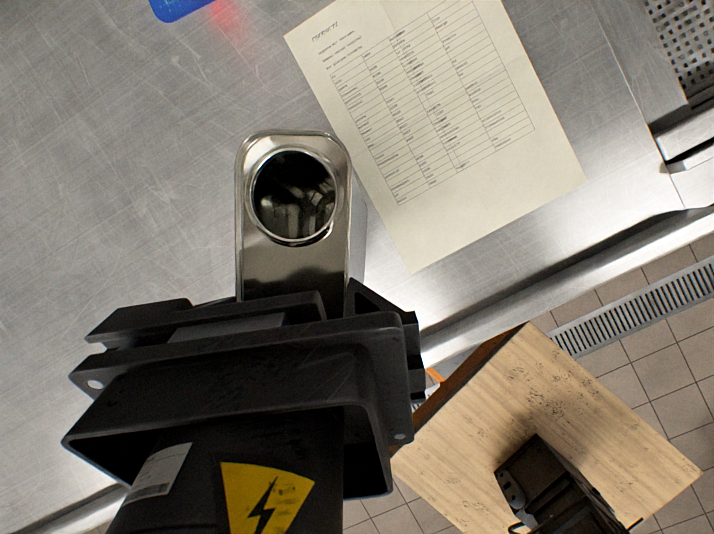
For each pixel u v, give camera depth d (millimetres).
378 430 71
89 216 325
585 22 266
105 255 329
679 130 270
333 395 65
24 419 363
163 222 319
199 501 53
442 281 303
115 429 67
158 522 51
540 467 375
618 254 260
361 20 280
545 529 328
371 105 289
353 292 136
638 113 271
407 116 287
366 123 291
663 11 349
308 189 241
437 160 289
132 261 328
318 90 291
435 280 303
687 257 1092
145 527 51
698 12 346
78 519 338
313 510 61
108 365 81
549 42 270
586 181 281
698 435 1164
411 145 290
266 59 292
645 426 400
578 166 280
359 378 69
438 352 281
